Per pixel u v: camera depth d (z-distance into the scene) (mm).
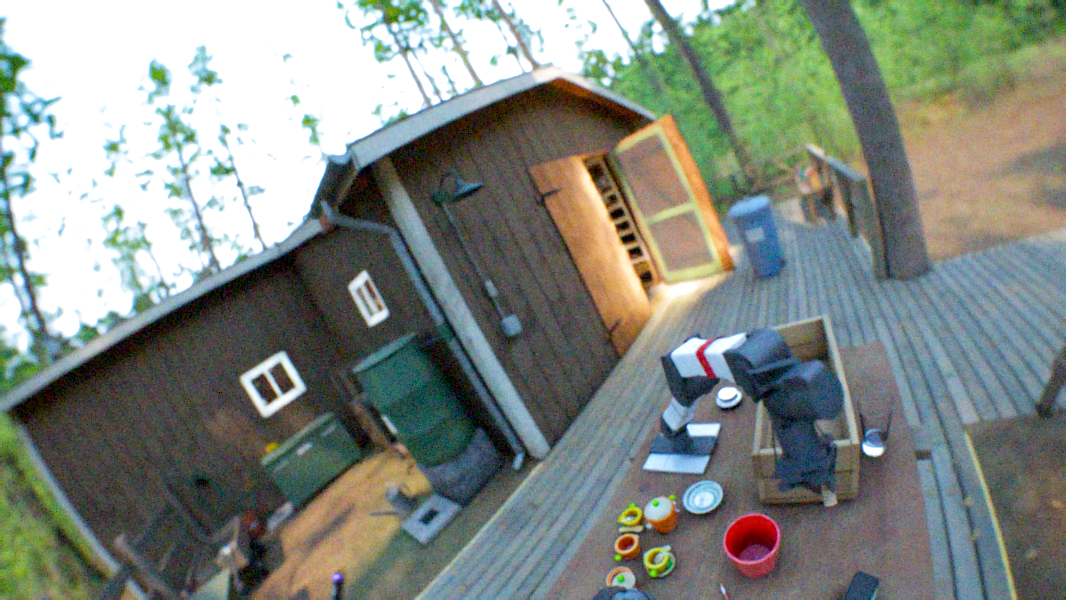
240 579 2006
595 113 4289
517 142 3040
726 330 2821
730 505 654
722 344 490
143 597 1901
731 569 511
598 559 702
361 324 3494
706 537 613
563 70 3378
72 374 2033
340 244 2948
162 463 2613
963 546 511
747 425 848
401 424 2228
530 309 2722
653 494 817
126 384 2506
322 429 3799
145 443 2525
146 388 2678
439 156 2409
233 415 3393
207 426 3126
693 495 731
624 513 764
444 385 2440
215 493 2971
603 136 4261
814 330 812
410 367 2240
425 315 2523
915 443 479
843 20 1321
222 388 3368
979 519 526
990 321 1018
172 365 2965
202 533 2645
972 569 439
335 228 2875
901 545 332
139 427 2517
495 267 2569
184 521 2545
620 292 3623
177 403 2921
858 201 2154
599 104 4435
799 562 439
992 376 834
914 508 363
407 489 2700
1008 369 782
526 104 3275
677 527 680
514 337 2557
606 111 4554
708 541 601
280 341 4034
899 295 1741
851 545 398
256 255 3726
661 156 3867
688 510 709
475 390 2595
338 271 3265
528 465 2502
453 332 2391
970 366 965
